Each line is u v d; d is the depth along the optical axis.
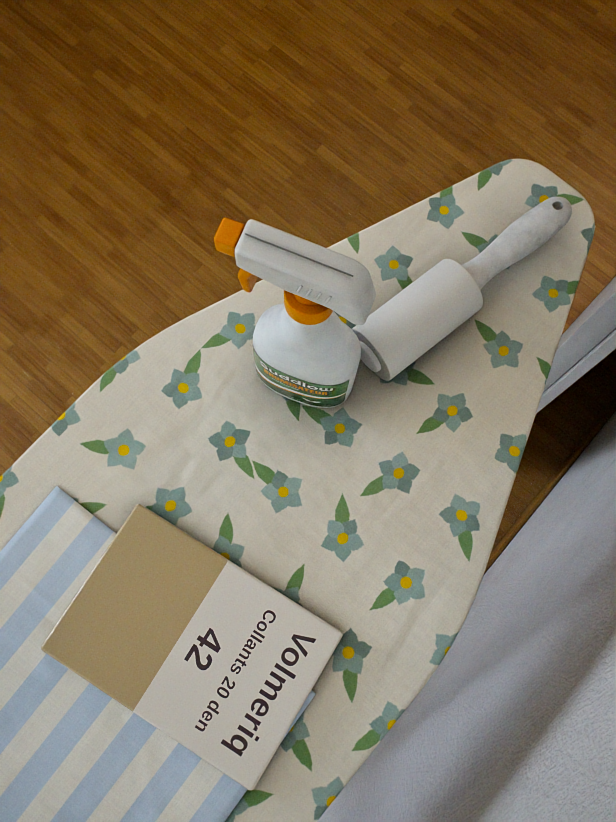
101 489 0.645
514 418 0.667
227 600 0.614
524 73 1.753
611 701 0.575
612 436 1.338
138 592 0.614
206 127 1.704
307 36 1.766
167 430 0.658
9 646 0.612
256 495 0.646
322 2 1.789
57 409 1.543
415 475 0.653
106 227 1.641
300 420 0.663
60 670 0.608
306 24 1.774
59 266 1.618
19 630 0.615
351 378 0.602
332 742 0.601
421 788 0.813
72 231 1.637
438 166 1.692
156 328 1.588
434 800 0.750
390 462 0.655
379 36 1.770
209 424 0.660
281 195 1.667
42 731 0.597
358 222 1.655
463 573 0.634
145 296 1.605
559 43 1.774
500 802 0.613
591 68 1.760
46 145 1.686
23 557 0.628
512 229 0.673
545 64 1.760
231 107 1.717
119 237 1.636
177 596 0.614
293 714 0.594
